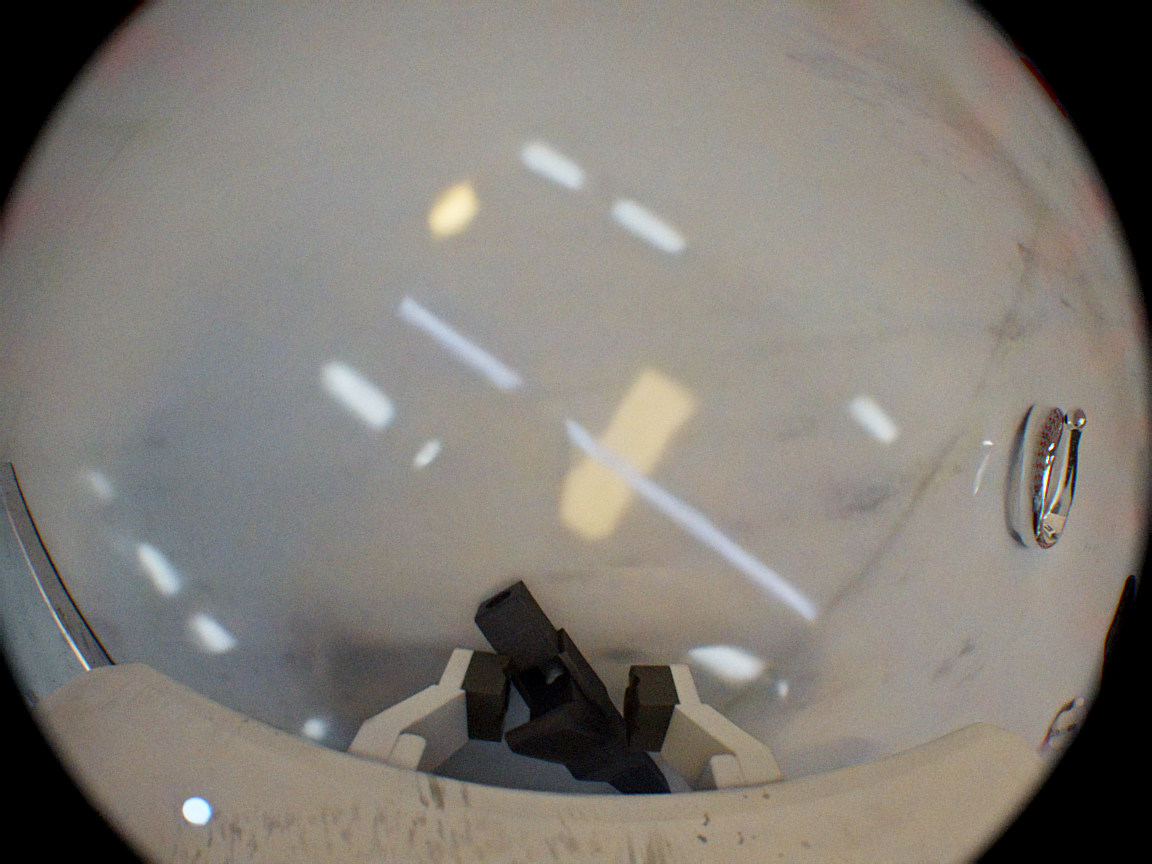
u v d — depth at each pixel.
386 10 0.124
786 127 0.126
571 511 0.117
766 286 0.122
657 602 0.116
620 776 0.099
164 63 0.121
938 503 0.120
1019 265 0.129
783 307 0.121
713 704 0.115
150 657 0.108
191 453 0.114
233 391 0.115
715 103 0.125
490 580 0.115
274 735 0.051
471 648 0.114
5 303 0.111
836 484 0.119
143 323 0.115
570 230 0.120
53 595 0.096
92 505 0.110
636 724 0.083
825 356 0.121
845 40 0.132
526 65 0.124
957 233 0.127
